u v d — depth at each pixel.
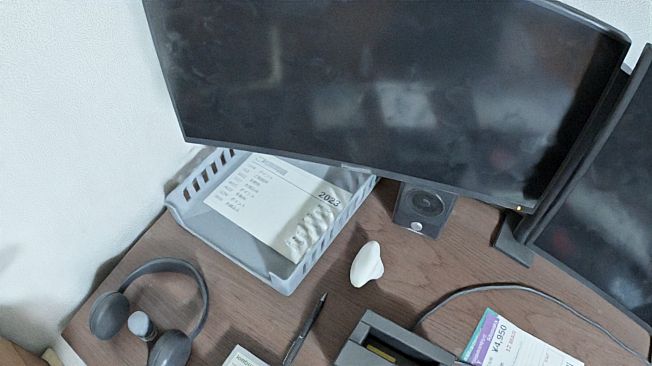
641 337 0.561
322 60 0.373
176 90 0.452
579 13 0.235
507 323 0.589
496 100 0.352
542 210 0.564
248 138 0.505
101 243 0.617
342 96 0.409
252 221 0.678
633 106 0.239
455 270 0.639
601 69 0.269
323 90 0.408
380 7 0.303
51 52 0.353
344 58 0.364
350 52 0.356
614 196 0.319
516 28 0.275
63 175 0.477
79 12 0.351
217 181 0.726
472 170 0.448
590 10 0.327
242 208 0.691
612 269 0.384
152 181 0.658
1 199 0.394
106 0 0.373
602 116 0.378
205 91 0.445
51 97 0.392
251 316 0.605
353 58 0.361
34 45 0.325
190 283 0.631
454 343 0.579
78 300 0.623
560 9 0.239
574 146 0.361
